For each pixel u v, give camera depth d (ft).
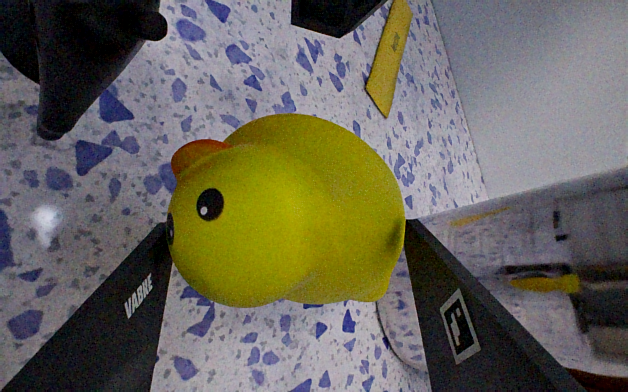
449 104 2.035
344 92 1.165
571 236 0.704
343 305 0.926
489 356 0.234
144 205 0.589
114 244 0.542
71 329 0.216
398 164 1.357
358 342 0.940
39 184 0.487
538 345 0.204
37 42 0.357
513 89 2.032
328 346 0.850
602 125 1.812
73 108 0.400
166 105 0.660
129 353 0.282
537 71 1.941
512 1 1.948
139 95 0.624
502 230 0.824
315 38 1.101
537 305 0.711
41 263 0.470
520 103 2.024
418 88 1.703
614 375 0.632
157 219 0.601
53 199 0.495
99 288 0.260
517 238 0.785
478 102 2.166
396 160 1.351
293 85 0.965
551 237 0.731
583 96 1.837
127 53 0.367
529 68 1.962
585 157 1.884
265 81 0.883
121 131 0.587
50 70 0.361
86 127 0.547
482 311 0.242
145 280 0.312
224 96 0.771
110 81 0.396
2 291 0.435
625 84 1.725
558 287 0.688
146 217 0.587
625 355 0.614
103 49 0.348
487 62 2.089
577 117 1.871
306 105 0.991
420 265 0.355
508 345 0.213
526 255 0.751
